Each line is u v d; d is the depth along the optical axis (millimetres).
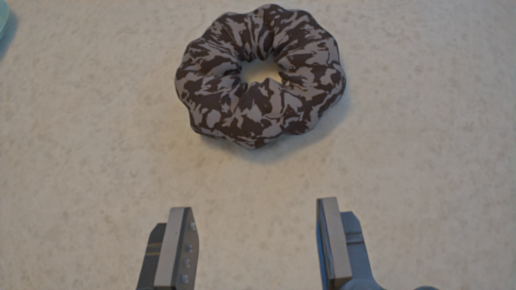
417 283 189
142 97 296
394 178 221
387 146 231
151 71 306
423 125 231
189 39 313
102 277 235
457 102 232
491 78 232
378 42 269
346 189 225
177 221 137
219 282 217
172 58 307
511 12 253
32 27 388
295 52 243
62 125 304
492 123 218
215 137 246
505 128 214
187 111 279
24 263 253
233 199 240
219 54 256
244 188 241
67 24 370
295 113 226
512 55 236
